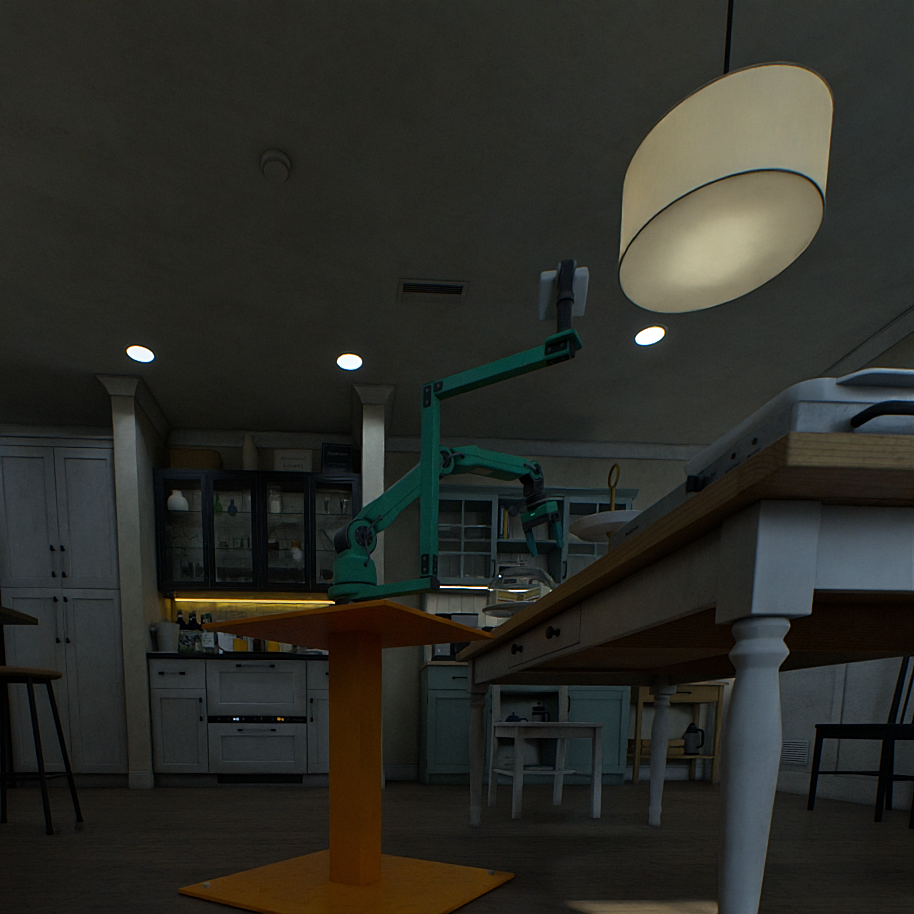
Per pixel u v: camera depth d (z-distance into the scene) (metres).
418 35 1.881
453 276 2.885
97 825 2.575
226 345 3.415
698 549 0.898
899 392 0.752
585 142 2.222
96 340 3.376
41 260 2.797
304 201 2.477
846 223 2.573
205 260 2.793
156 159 2.296
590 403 4.008
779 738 0.790
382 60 1.952
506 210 2.515
